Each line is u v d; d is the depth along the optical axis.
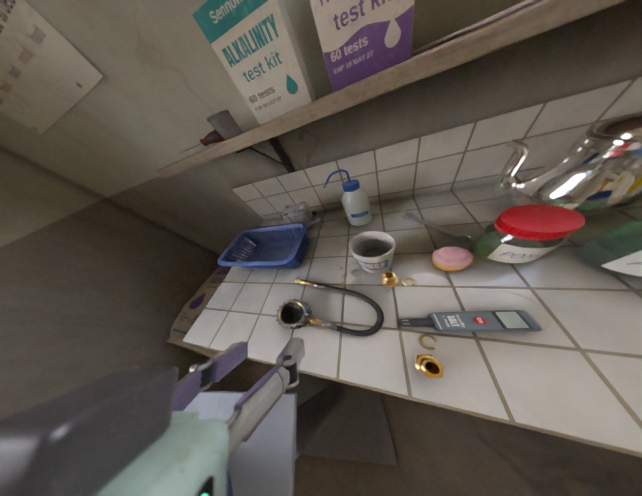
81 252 0.670
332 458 0.660
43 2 0.264
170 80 0.334
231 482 0.244
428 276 0.315
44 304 0.585
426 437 0.632
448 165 0.412
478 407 0.189
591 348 0.193
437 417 0.658
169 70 0.320
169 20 0.265
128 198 0.722
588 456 0.512
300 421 0.466
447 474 0.565
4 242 0.535
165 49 0.295
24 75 0.356
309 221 0.528
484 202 0.402
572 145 0.343
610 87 0.266
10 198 0.553
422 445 0.622
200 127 0.411
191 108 0.375
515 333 0.222
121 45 0.297
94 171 0.597
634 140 0.199
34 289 0.572
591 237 0.275
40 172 0.608
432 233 0.385
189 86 0.339
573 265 0.256
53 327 0.595
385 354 0.251
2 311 0.520
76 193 0.676
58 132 0.472
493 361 0.210
